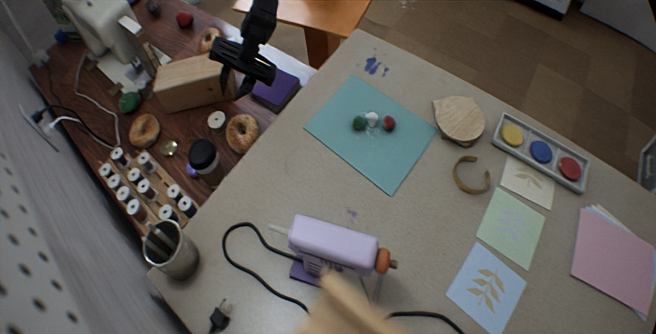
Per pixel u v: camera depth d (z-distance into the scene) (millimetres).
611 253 416
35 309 133
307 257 403
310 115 613
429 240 474
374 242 356
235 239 513
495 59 1835
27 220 195
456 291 433
